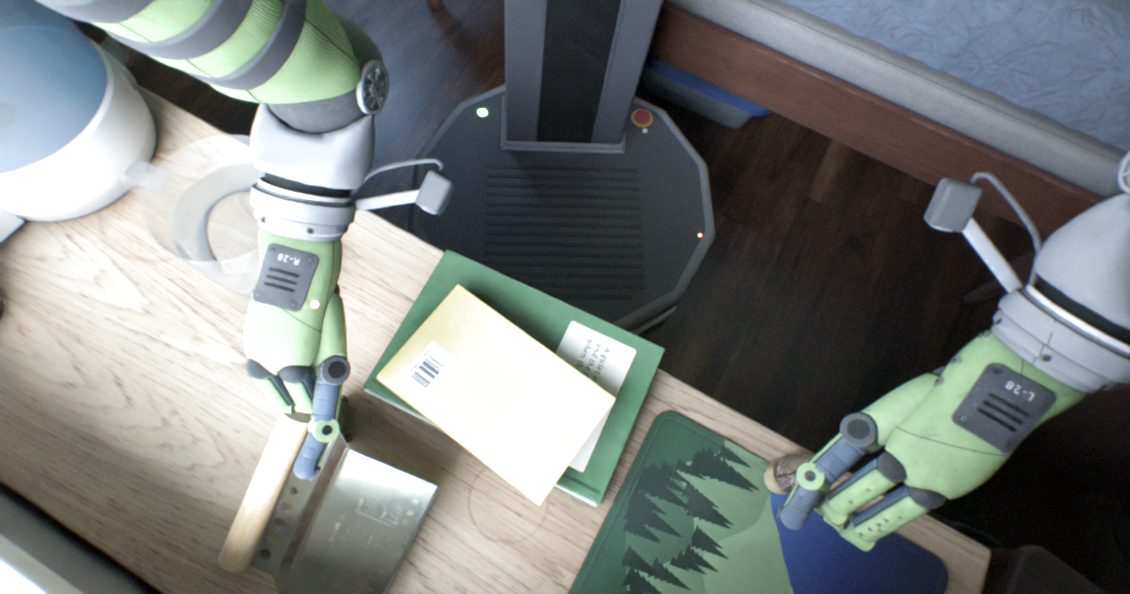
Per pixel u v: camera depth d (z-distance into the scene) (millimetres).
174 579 490
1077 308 284
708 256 1429
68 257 588
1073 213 1190
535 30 917
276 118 365
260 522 469
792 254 1443
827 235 1467
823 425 1293
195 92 1528
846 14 1107
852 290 1416
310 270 377
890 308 1403
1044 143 1130
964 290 1431
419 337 516
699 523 524
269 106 356
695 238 1149
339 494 453
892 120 1222
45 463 517
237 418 539
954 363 326
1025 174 1172
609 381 534
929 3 1017
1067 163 1139
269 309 370
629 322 1082
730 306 1385
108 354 555
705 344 1347
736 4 1214
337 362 396
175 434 531
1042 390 301
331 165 355
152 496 512
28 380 542
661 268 1122
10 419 529
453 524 516
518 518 520
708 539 519
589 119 1122
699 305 1382
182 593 486
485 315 526
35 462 517
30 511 517
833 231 1472
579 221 1150
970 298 1396
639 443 549
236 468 524
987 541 1199
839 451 355
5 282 575
